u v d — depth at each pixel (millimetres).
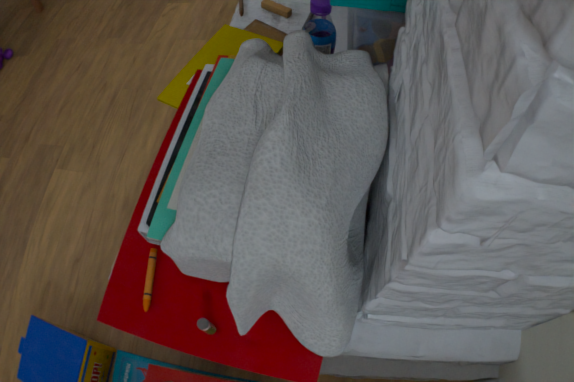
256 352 476
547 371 439
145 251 539
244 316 436
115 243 825
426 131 299
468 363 580
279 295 471
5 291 761
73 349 584
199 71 694
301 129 411
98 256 810
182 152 485
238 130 438
